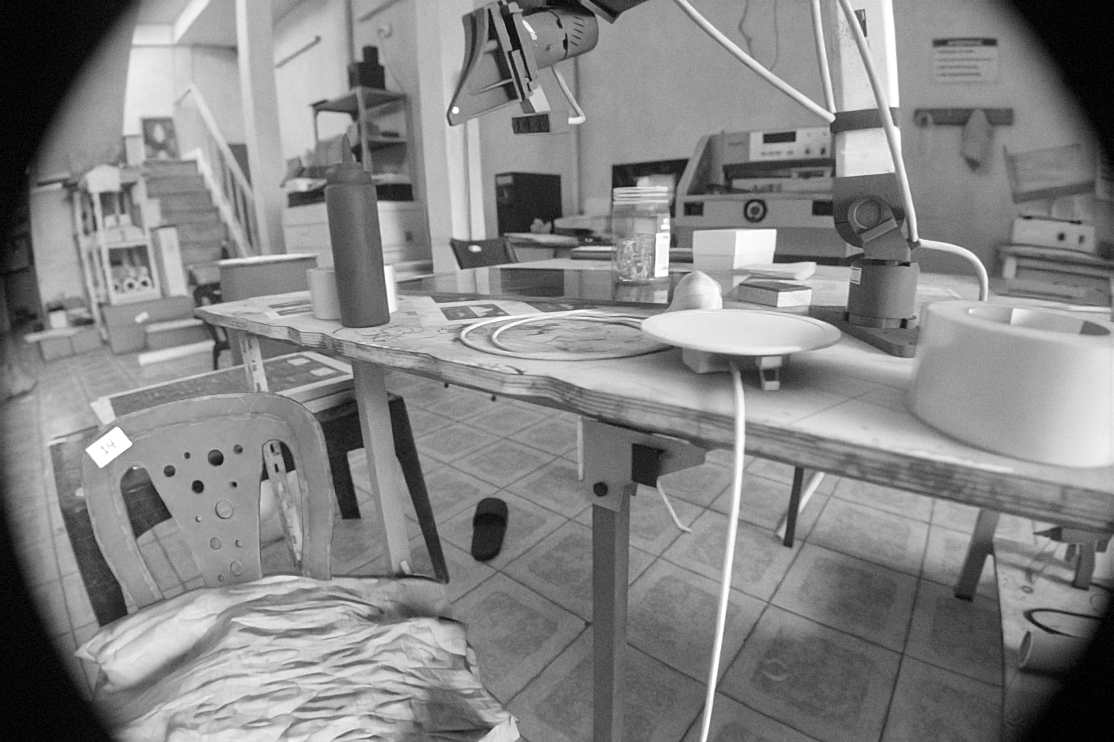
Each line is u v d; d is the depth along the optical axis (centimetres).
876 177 42.6
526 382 37.7
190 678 51.1
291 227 353.1
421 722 54.7
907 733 79.6
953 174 216.3
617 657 47.0
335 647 60.7
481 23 48.6
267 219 468.9
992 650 94.2
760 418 28.3
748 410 29.5
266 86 440.6
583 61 323.6
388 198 348.0
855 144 43.1
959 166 213.8
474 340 48.8
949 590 113.7
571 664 100.5
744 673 96.4
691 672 97.5
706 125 285.3
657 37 288.4
